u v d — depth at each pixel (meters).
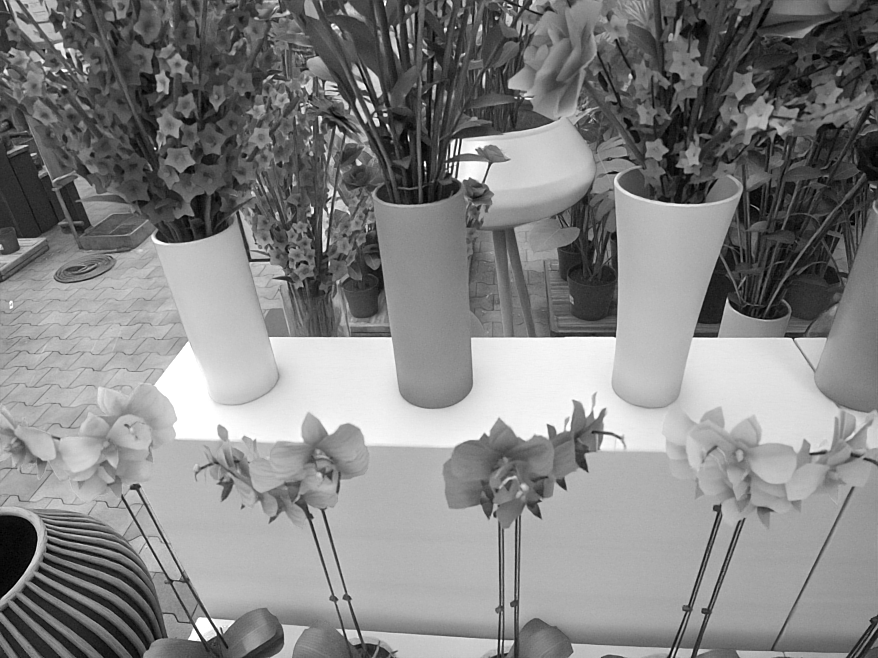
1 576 1.360
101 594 1.118
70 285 3.819
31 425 2.638
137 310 3.468
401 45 0.570
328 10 13.093
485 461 0.472
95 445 0.548
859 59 0.542
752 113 0.453
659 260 0.660
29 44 0.657
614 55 0.578
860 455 0.452
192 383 0.911
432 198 0.687
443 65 0.593
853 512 0.753
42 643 1.012
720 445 0.460
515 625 0.742
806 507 0.756
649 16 3.332
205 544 0.944
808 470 0.446
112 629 1.115
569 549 0.852
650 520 0.800
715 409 0.471
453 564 0.901
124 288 3.721
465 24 0.615
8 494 2.285
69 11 0.541
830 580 0.835
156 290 3.664
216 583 1.007
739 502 0.513
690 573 0.856
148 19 0.594
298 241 0.950
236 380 0.836
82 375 2.944
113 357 3.063
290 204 1.016
